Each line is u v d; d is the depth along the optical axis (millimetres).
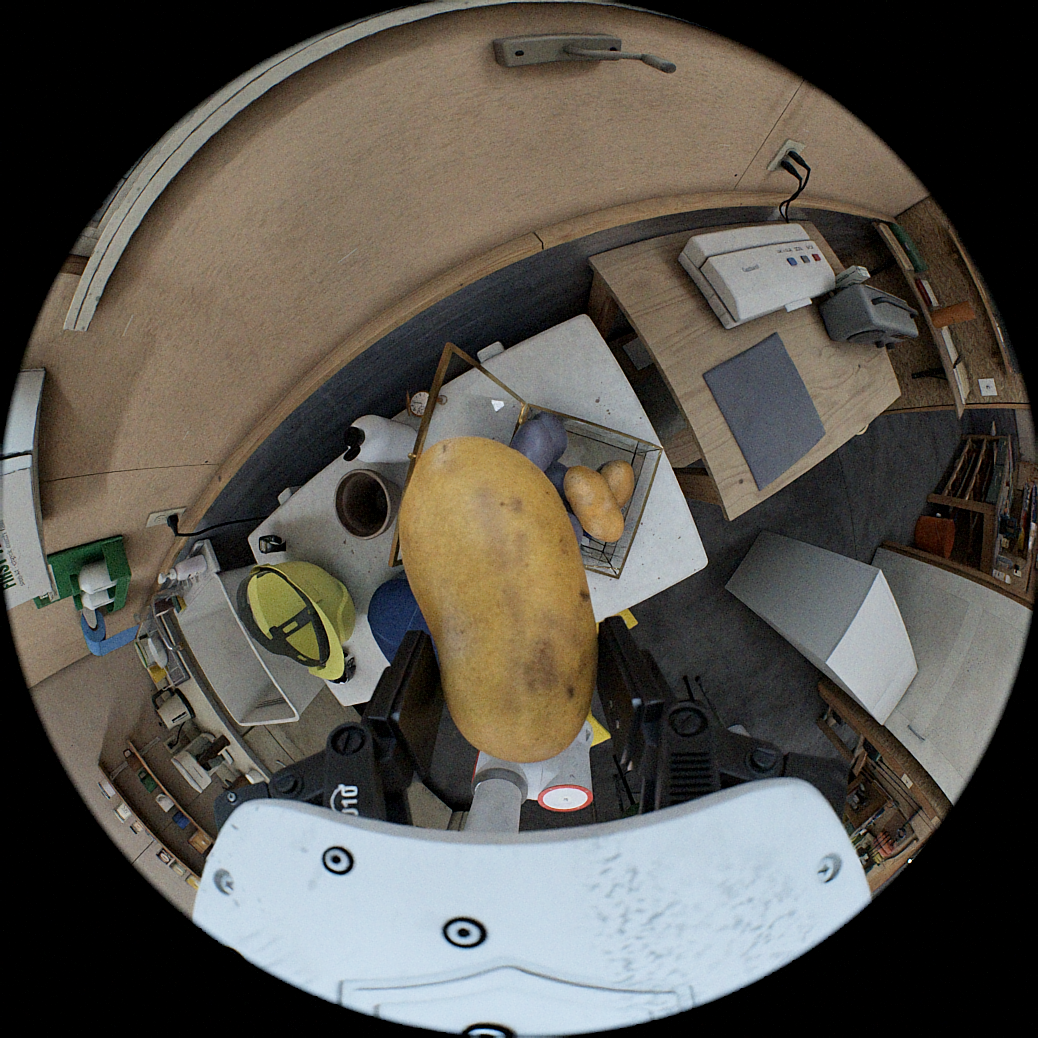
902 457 1079
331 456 795
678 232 426
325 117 68
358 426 407
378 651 619
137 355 139
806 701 1396
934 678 397
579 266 483
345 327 401
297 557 610
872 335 303
